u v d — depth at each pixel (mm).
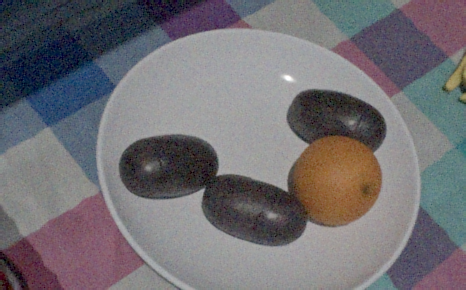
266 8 874
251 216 700
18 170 740
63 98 783
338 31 875
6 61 792
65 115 775
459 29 906
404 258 761
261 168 772
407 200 745
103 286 702
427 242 772
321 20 879
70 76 796
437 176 809
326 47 862
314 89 774
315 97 764
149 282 711
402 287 746
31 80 787
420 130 832
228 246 729
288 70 811
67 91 787
